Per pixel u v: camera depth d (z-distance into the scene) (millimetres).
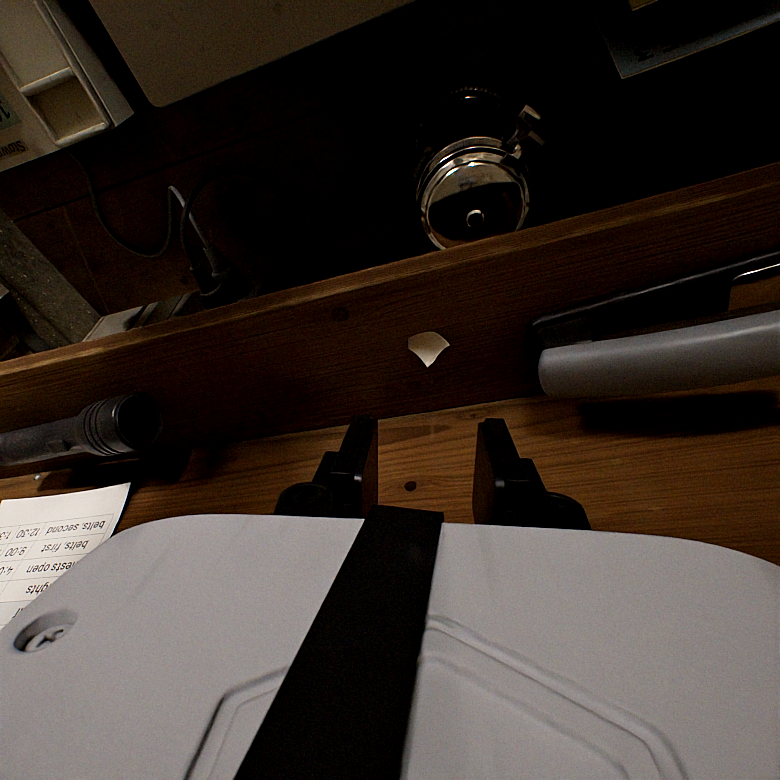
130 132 471
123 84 440
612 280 256
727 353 217
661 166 547
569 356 247
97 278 606
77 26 404
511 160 320
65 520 395
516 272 258
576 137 442
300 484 104
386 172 479
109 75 428
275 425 376
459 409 341
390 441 342
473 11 382
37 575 362
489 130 346
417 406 346
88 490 417
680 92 412
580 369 247
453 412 341
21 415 392
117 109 430
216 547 60
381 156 468
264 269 577
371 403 347
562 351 251
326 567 56
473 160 320
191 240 555
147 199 521
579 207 537
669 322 243
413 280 267
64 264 594
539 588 53
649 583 54
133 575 56
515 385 322
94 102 407
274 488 347
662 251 242
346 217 519
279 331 302
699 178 505
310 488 104
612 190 546
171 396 359
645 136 438
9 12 383
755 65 396
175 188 470
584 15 370
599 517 255
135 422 346
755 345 212
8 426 405
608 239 239
